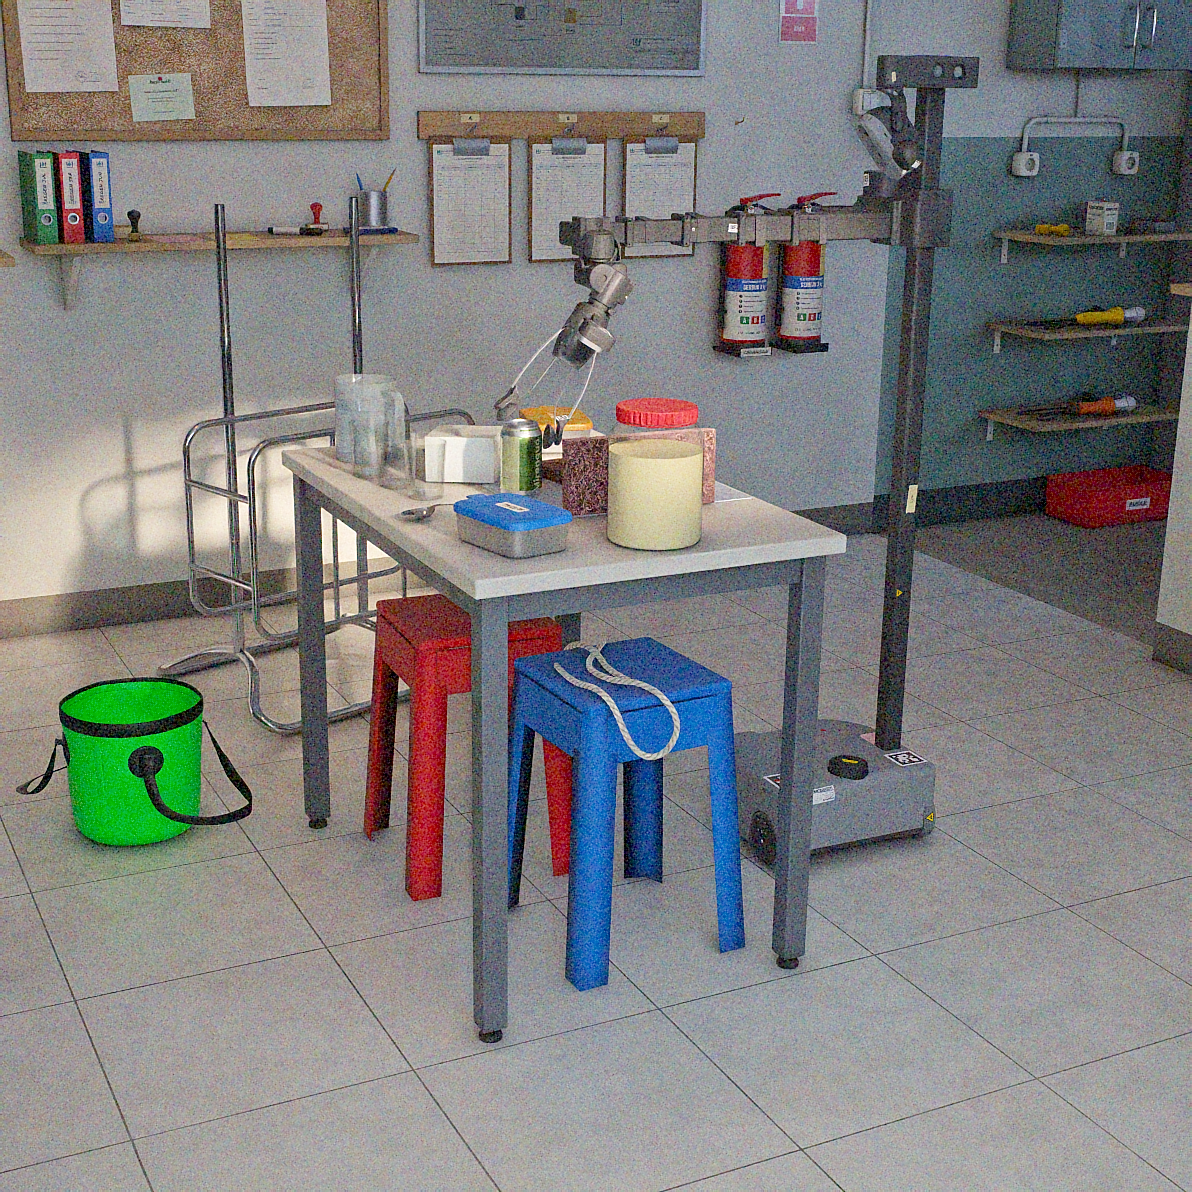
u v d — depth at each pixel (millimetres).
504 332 4712
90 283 4194
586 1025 2619
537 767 3581
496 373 4733
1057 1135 2365
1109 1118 2405
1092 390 5701
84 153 3979
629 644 2904
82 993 2687
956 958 2834
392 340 4574
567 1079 2478
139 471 4366
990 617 4615
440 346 4639
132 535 4400
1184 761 3664
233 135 4234
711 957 2825
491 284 4658
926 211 2969
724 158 4873
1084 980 2771
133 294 4246
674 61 4720
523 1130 2358
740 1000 2696
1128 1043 2592
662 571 2464
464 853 3184
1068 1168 2294
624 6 4614
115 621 4439
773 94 4889
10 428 4198
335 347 4510
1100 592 4854
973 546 5306
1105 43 5073
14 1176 2244
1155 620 4611
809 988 2734
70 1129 2345
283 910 2960
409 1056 2529
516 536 2422
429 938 2872
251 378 4432
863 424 5325
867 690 4056
